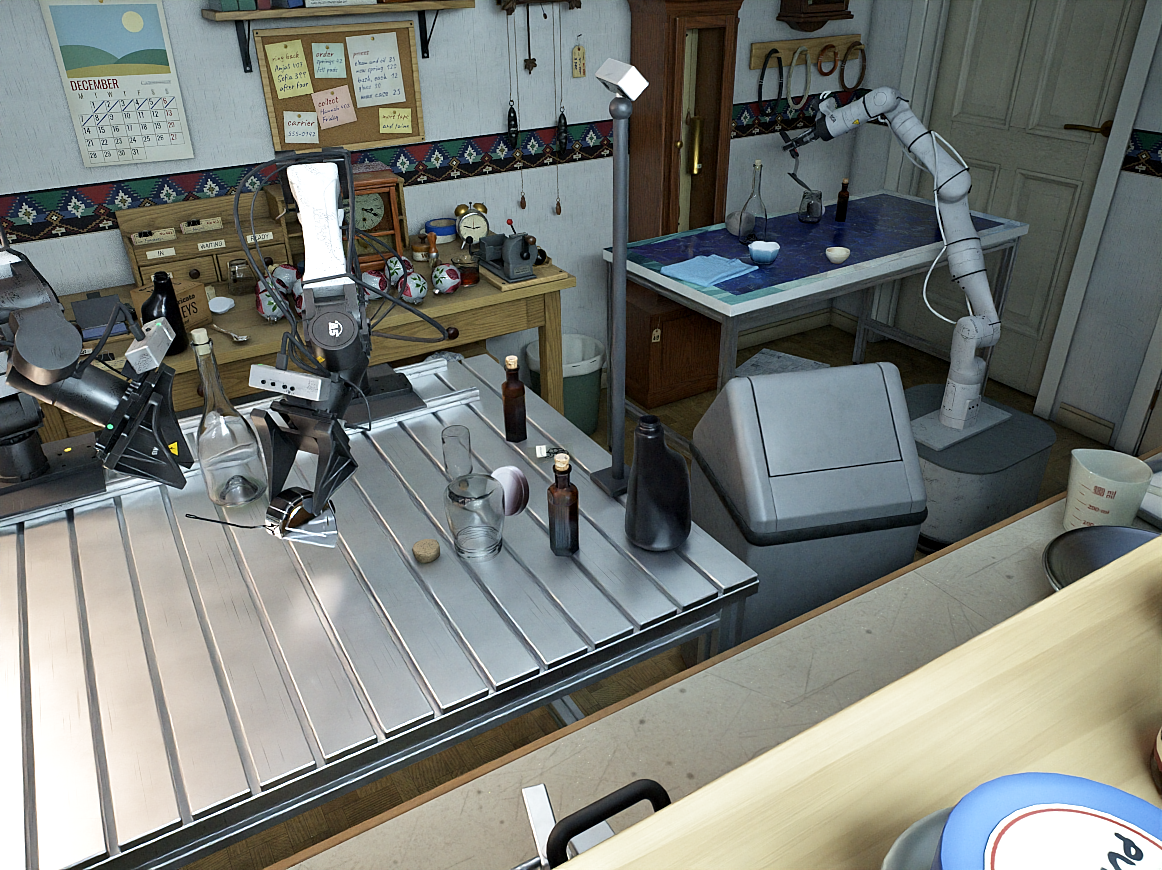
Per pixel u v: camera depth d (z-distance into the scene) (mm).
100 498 1255
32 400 1192
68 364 858
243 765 844
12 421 1184
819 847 214
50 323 858
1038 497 2766
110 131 2270
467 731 951
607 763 823
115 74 2225
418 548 1116
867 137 3582
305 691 926
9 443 1216
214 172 2446
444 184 2806
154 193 2391
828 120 2574
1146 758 236
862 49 3376
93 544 1164
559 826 495
